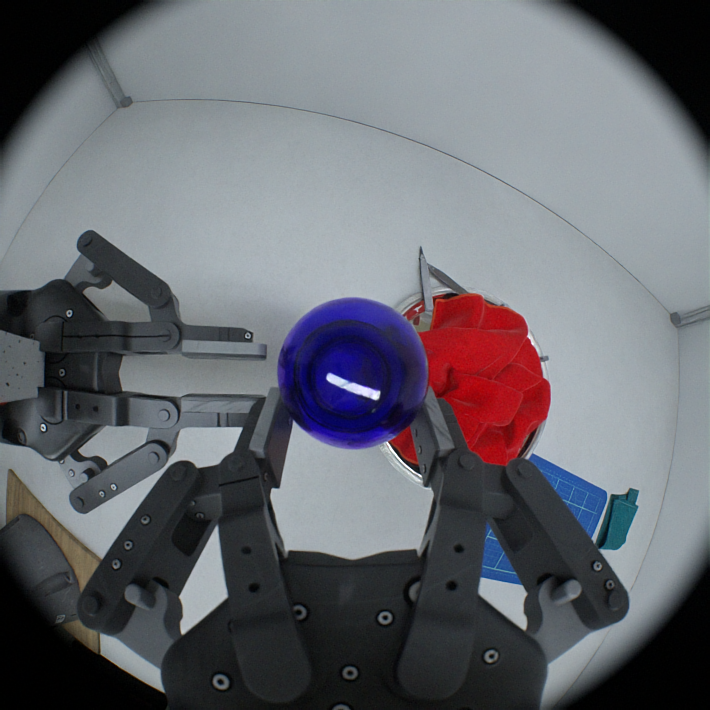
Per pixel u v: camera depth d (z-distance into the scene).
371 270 0.411
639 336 0.466
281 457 0.100
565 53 0.186
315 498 0.341
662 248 0.378
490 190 0.480
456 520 0.056
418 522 0.347
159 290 0.098
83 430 0.081
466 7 0.186
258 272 0.393
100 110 0.407
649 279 0.475
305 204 0.424
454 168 0.481
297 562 0.053
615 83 0.178
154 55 0.319
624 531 0.349
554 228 0.485
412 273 0.418
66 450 0.076
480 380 0.321
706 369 0.378
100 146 0.422
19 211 0.332
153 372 0.347
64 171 0.399
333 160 0.451
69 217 0.376
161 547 0.052
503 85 0.294
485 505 0.075
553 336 0.428
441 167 0.477
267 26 0.279
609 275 0.486
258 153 0.441
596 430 0.404
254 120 0.462
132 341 0.093
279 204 0.420
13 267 0.336
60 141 0.348
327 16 0.254
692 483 0.325
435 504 0.085
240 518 0.056
